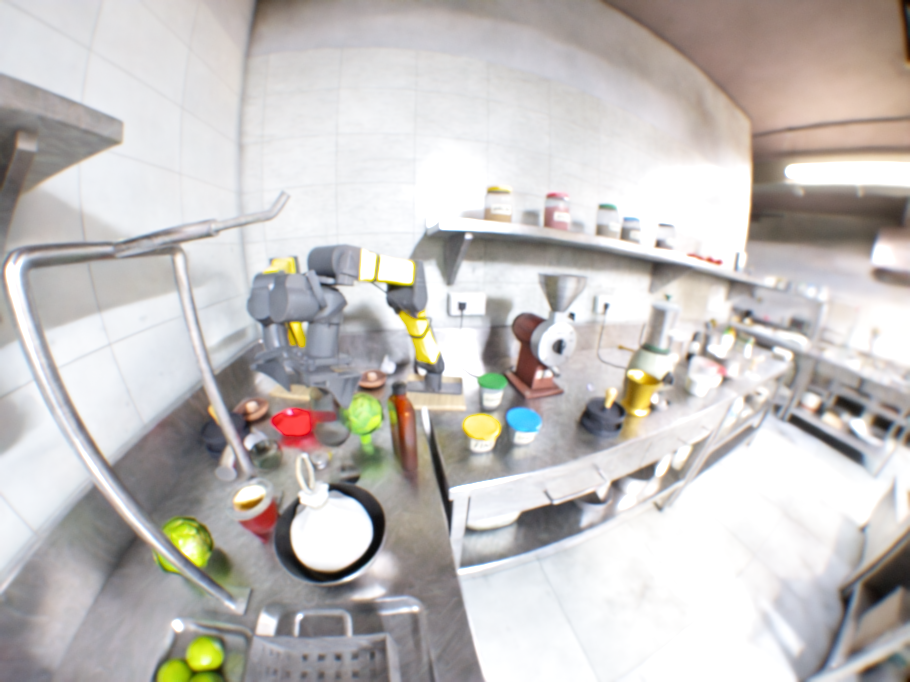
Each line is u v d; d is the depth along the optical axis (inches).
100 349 10.37
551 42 27.41
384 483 19.37
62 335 7.33
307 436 24.16
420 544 14.33
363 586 11.28
